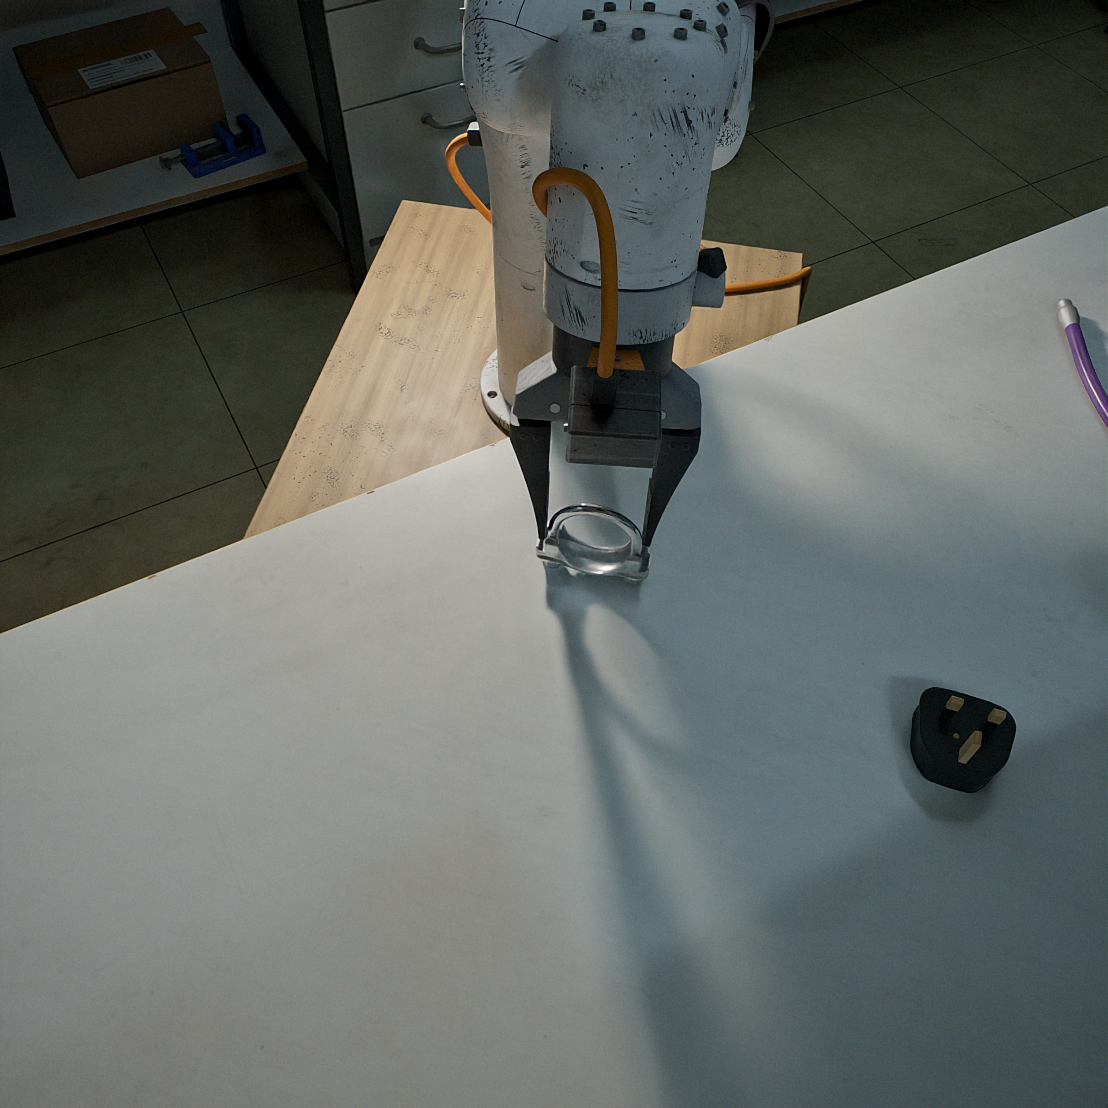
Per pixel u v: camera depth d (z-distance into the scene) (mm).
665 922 501
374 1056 463
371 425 813
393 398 831
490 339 875
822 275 2034
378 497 657
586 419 443
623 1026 473
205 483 1688
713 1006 479
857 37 2597
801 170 2246
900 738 562
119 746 551
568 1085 458
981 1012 479
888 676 585
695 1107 453
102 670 579
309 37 1559
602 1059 464
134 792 536
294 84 1890
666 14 432
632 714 568
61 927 495
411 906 504
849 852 524
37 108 1984
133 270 2006
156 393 1808
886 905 508
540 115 488
